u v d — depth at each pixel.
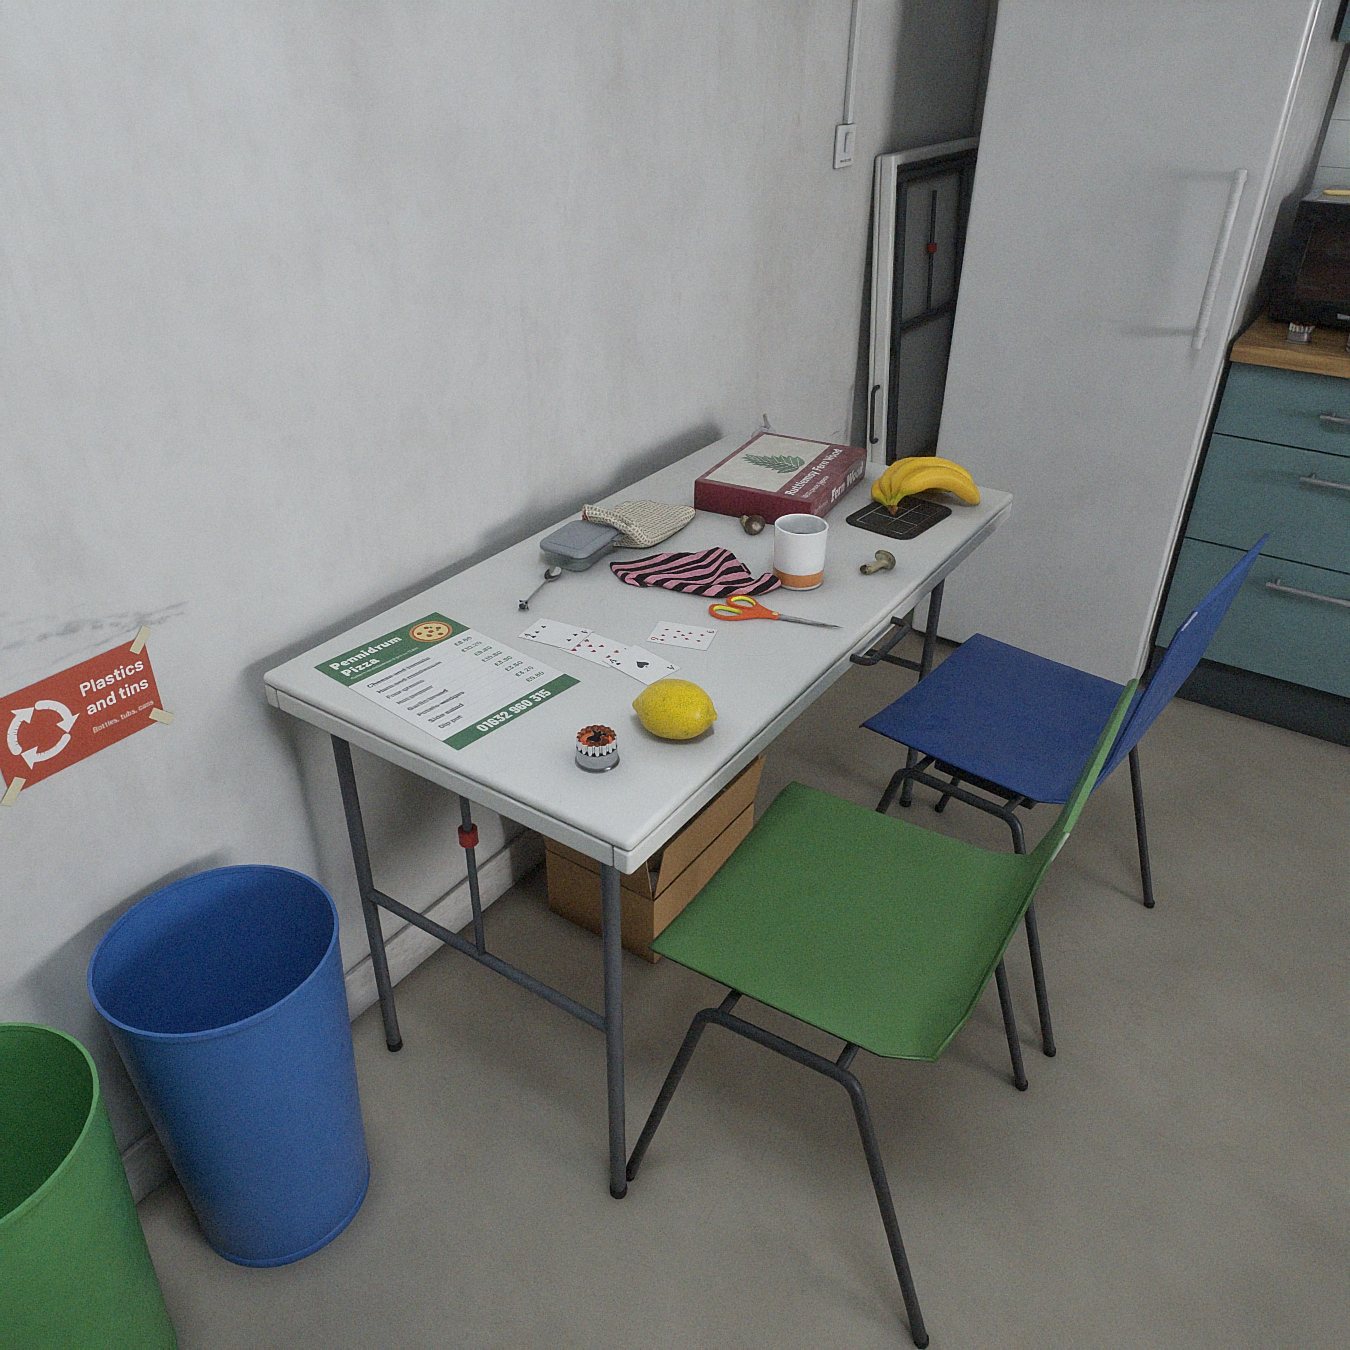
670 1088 1.469
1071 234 2.369
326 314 1.421
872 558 1.780
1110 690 1.965
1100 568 2.649
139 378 1.237
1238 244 2.203
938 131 2.822
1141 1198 1.618
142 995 1.447
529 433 1.830
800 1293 1.493
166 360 1.258
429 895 1.982
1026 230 2.417
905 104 2.620
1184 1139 1.703
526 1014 1.904
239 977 1.565
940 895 1.513
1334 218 2.309
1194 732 2.675
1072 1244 1.556
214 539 1.382
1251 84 2.080
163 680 1.382
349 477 1.535
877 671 2.911
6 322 1.104
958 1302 1.485
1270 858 2.276
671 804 1.226
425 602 1.634
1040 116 2.305
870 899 1.508
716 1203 1.605
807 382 2.627
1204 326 2.248
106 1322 1.222
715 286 2.167
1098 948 2.051
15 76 1.045
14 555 1.180
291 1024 1.309
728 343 2.273
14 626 1.203
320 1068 1.390
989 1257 1.539
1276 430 2.378
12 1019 1.347
